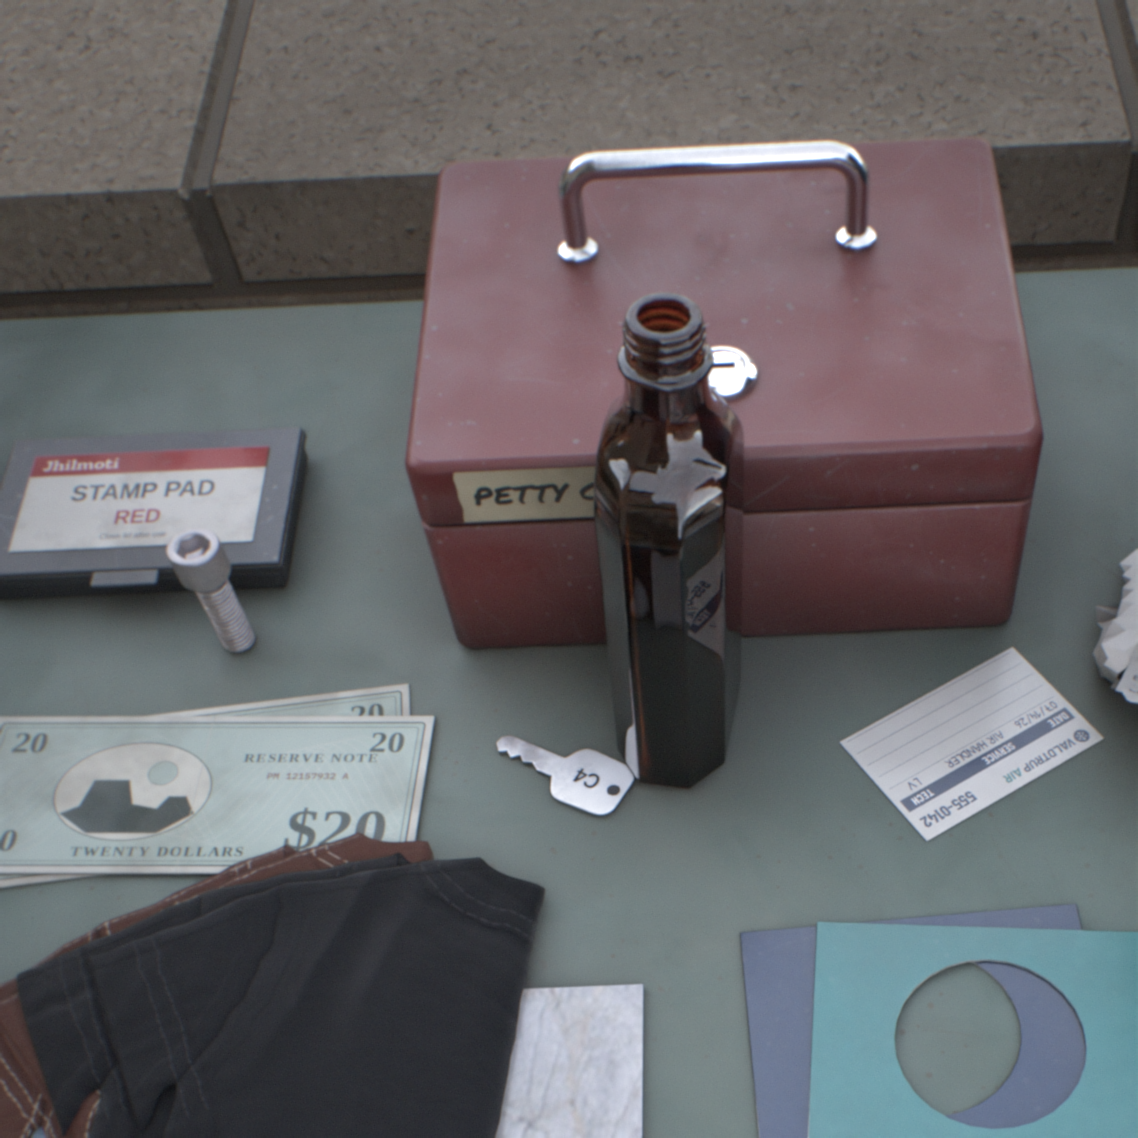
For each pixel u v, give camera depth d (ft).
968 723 1.635
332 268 2.101
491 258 1.625
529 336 1.560
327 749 1.639
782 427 1.481
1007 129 2.002
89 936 1.527
